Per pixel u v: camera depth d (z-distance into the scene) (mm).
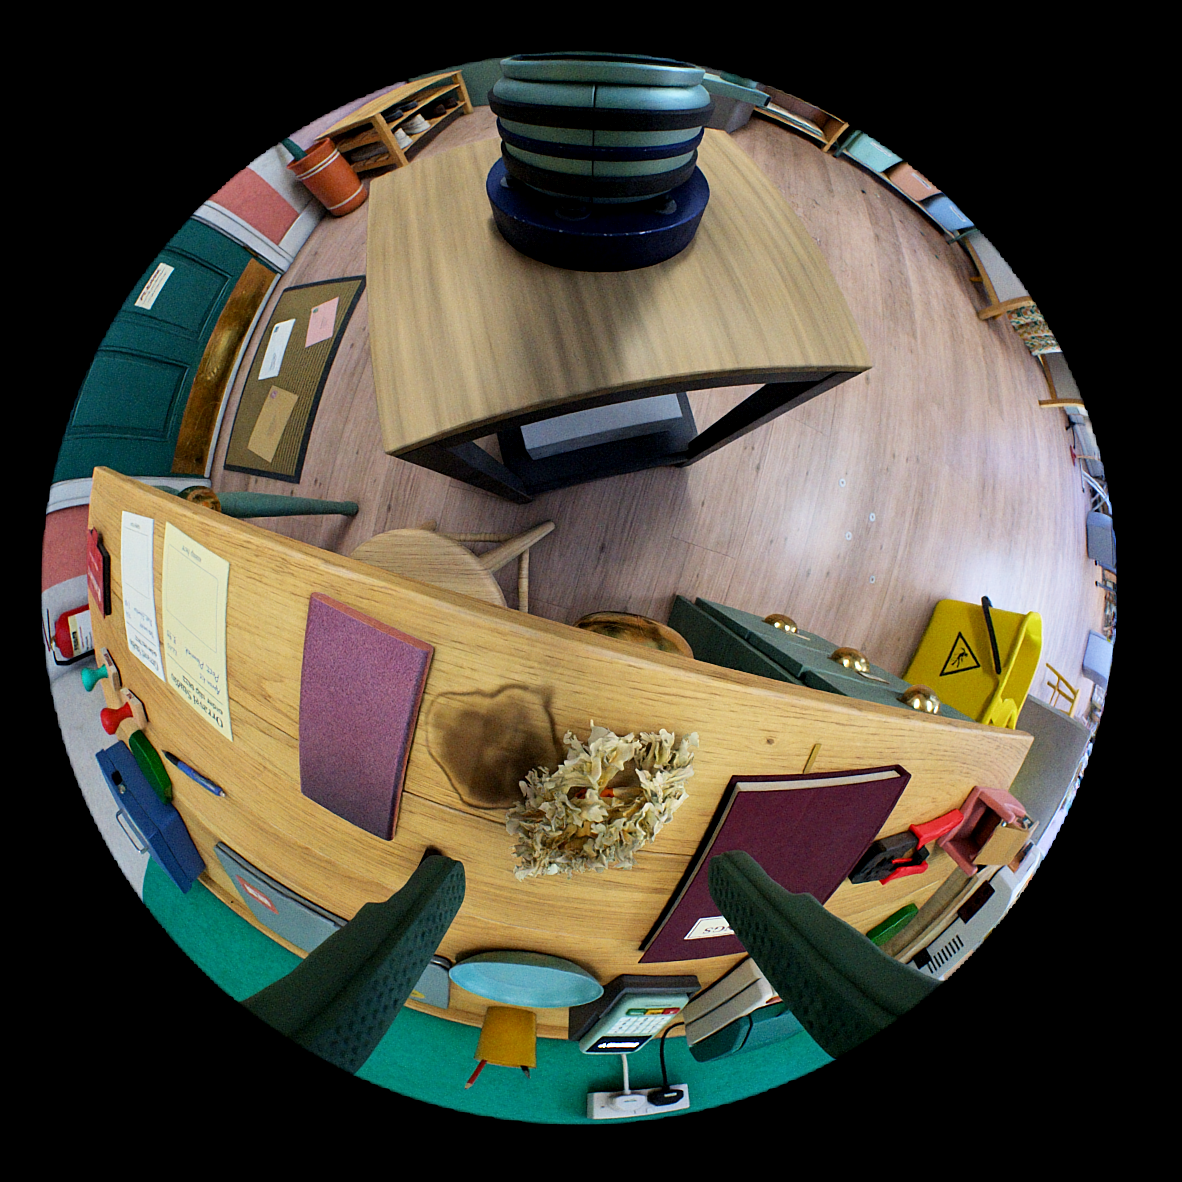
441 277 212
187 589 163
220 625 167
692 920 183
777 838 169
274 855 208
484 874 195
